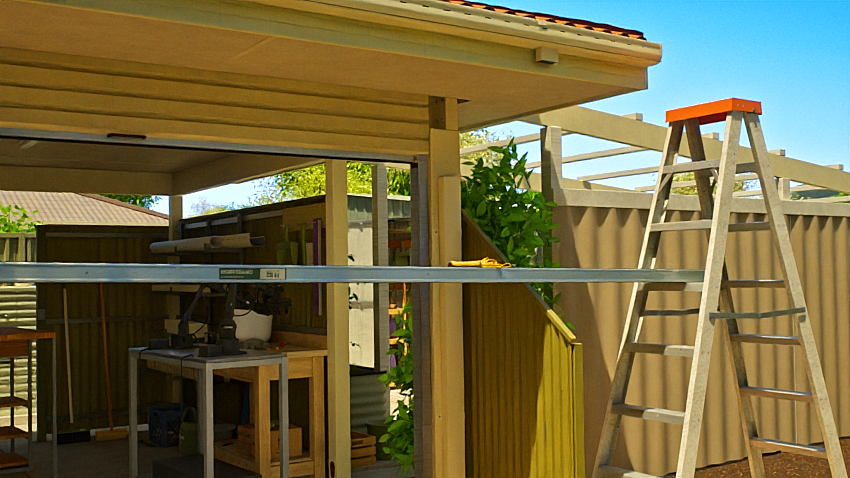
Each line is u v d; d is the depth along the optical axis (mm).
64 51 3455
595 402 5274
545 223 4988
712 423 5876
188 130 3768
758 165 3849
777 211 3884
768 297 6235
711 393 5882
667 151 4035
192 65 3730
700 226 3714
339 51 3540
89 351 7644
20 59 3410
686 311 4122
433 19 3457
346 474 5427
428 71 3920
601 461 3808
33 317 8420
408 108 4388
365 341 10285
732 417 5985
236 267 2593
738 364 4319
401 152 4372
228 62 3689
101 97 3573
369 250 10277
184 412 6964
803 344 3926
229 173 6862
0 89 3365
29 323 8395
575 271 3334
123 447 7078
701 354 3534
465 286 4529
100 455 6768
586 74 4046
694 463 3463
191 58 3609
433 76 4022
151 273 2456
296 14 3252
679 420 3502
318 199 5791
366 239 10306
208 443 4581
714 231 3645
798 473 5629
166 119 3721
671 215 5718
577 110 5345
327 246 5505
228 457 5733
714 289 3609
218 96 3847
